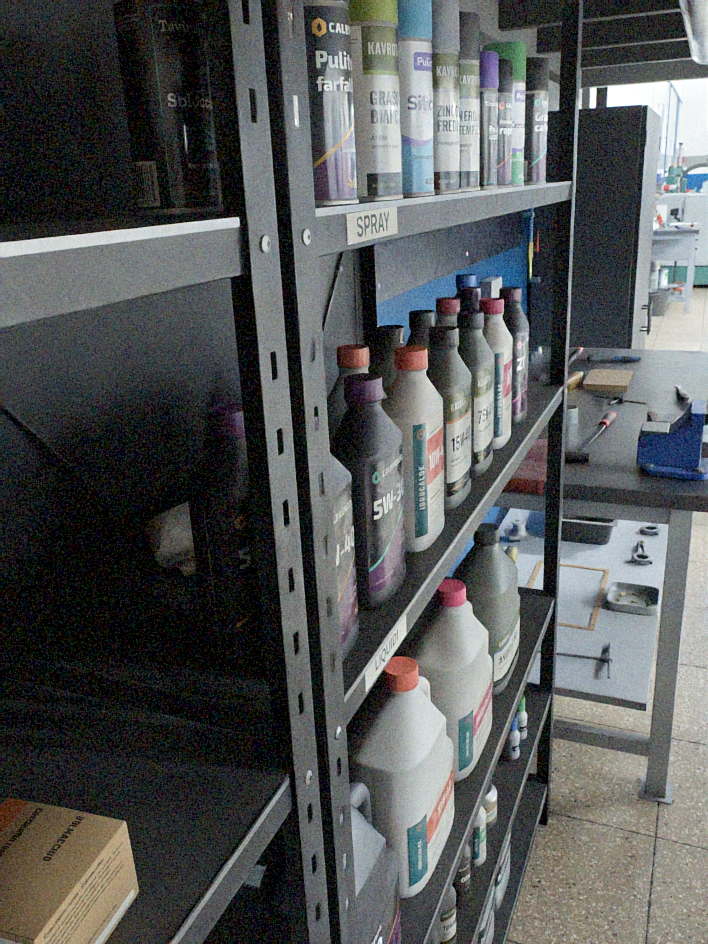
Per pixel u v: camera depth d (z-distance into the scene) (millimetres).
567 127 1532
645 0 2303
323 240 576
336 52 632
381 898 904
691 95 14762
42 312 337
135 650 774
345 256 1704
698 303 9617
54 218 653
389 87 728
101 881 467
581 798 2108
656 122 3628
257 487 571
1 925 421
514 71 1192
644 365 2994
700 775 2168
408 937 1020
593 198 3324
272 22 484
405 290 2063
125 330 1074
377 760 1016
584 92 4072
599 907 1794
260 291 492
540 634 1675
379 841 891
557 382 1689
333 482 688
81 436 1015
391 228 695
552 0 2390
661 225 9506
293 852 677
